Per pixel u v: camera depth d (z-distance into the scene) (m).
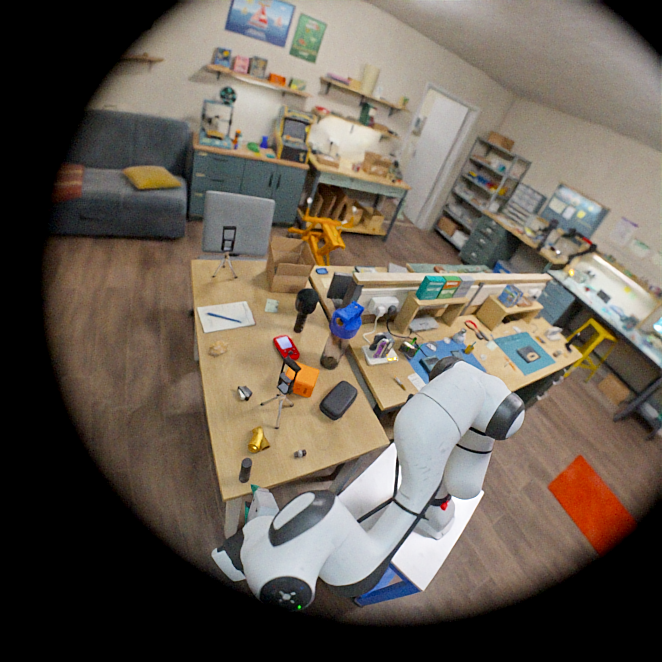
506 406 0.573
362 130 3.756
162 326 1.909
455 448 0.778
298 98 3.164
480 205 4.776
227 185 2.913
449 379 0.548
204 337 1.152
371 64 3.283
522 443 2.272
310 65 3.003
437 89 3.848
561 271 3.761
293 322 1.407
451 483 0.750
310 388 1.089
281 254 1.647
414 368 1.405
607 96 2.339
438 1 2.054
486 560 1.468
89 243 2.173
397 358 1.394
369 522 0.894
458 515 1.007
